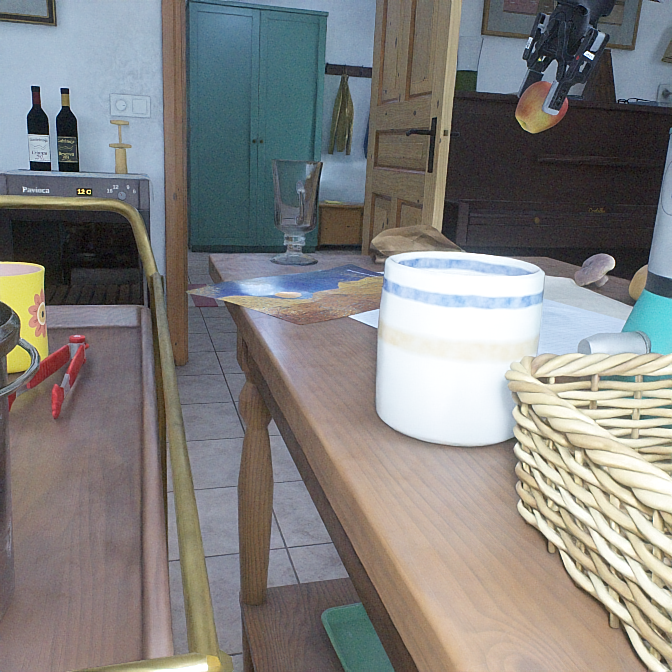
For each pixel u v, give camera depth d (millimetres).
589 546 248
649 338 450
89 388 648
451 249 1071
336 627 1085
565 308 774
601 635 242
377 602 453
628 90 3274
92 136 2689
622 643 238
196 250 6240
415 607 261
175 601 1465
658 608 211
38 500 443
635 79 3269
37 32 2544
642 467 207
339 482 360
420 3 2357
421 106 2358
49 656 311
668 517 191
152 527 368
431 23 2263
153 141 2755
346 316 688
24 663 306
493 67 3060
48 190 2214
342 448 383
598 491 237
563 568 280
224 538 1710
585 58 793
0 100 2570
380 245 1066
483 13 2973
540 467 276
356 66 6712
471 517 317
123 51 2639
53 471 483
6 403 321
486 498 335
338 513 364
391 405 406
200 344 3362
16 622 331
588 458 243
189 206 6201
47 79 2594
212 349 3290
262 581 1124
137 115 2705
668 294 445
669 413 334
